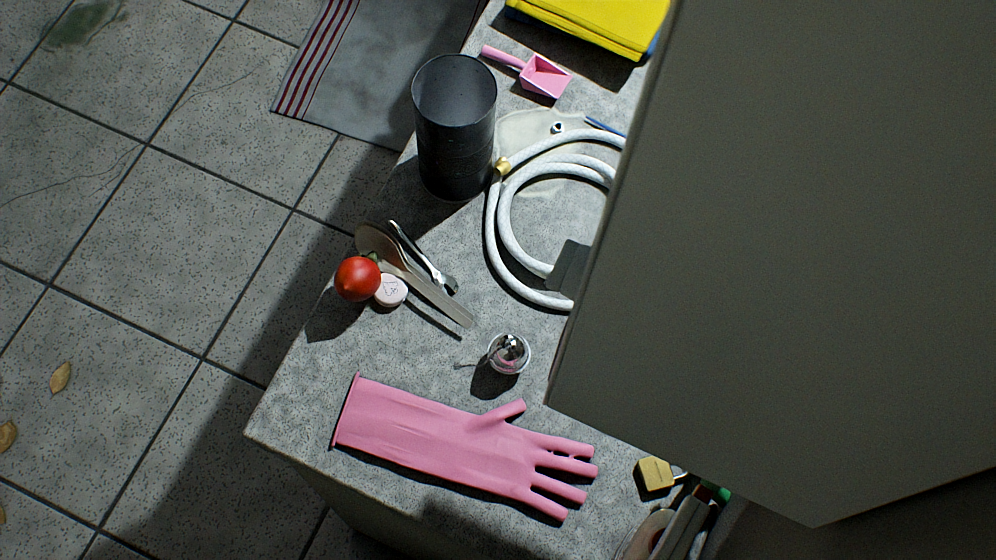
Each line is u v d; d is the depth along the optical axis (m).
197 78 2.329
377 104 2.306
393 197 1.256
